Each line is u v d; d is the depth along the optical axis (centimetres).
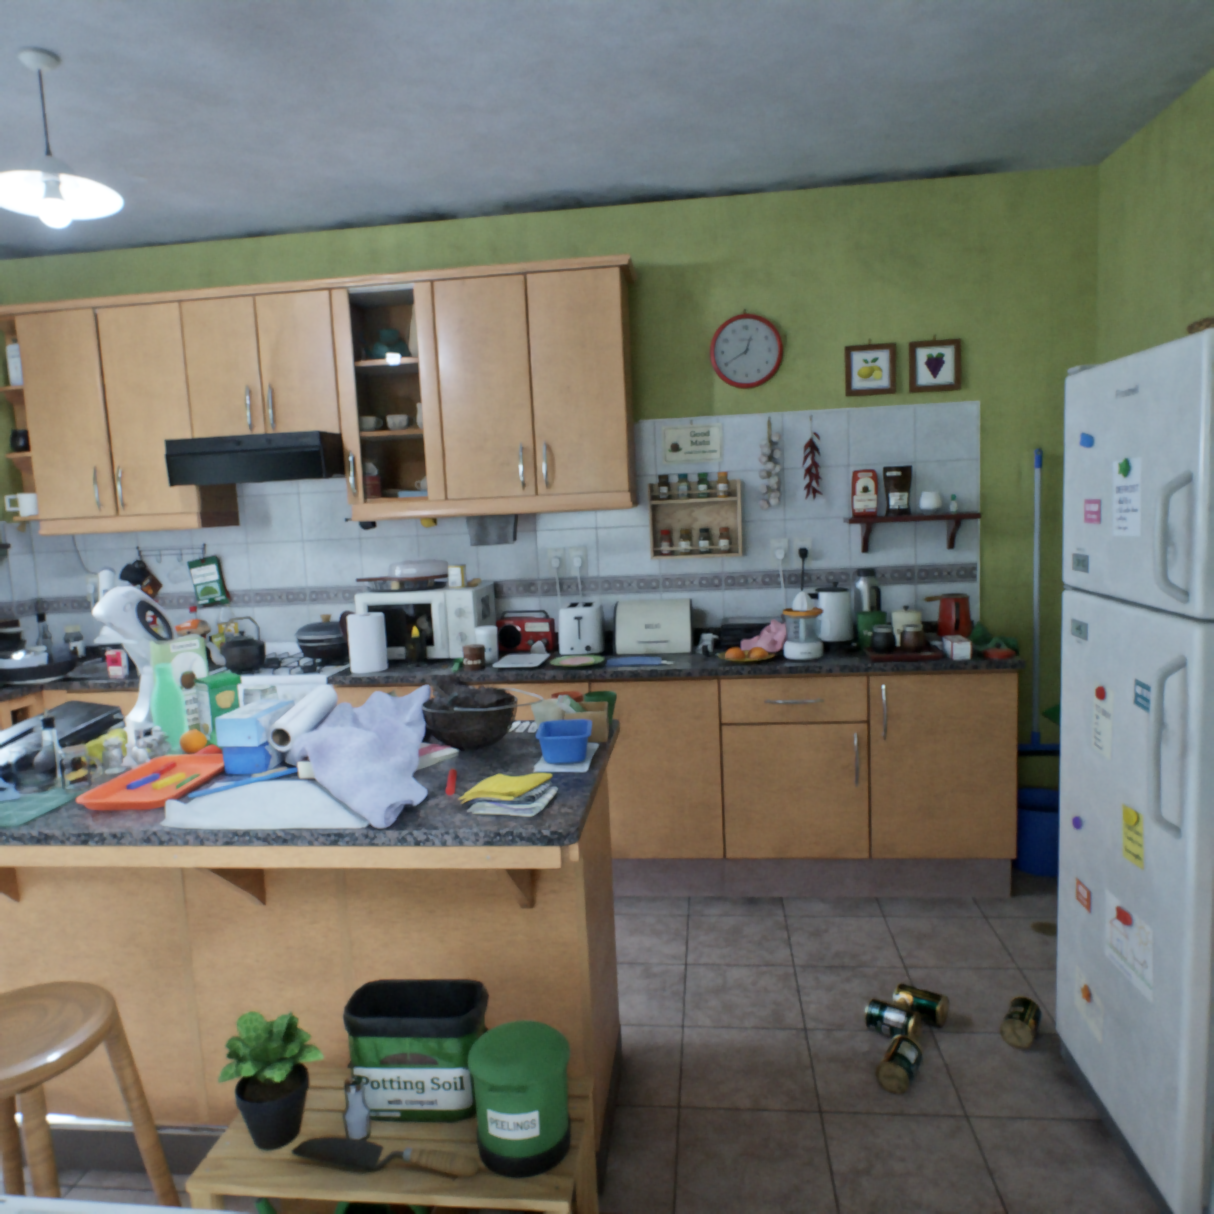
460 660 329.9
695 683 308.5
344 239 361.7
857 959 275.7
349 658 368.9
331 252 362.9
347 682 320.1
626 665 315.2
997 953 275.1
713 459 354.3
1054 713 341.9
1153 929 170.4
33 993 147.0
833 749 305.8
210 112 251.1
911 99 264.4
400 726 187.7
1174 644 159.3
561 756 185.6
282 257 365.5
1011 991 254.2
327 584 379.7
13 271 379.5
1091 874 198.3
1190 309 268.8
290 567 380.7
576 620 333.6
